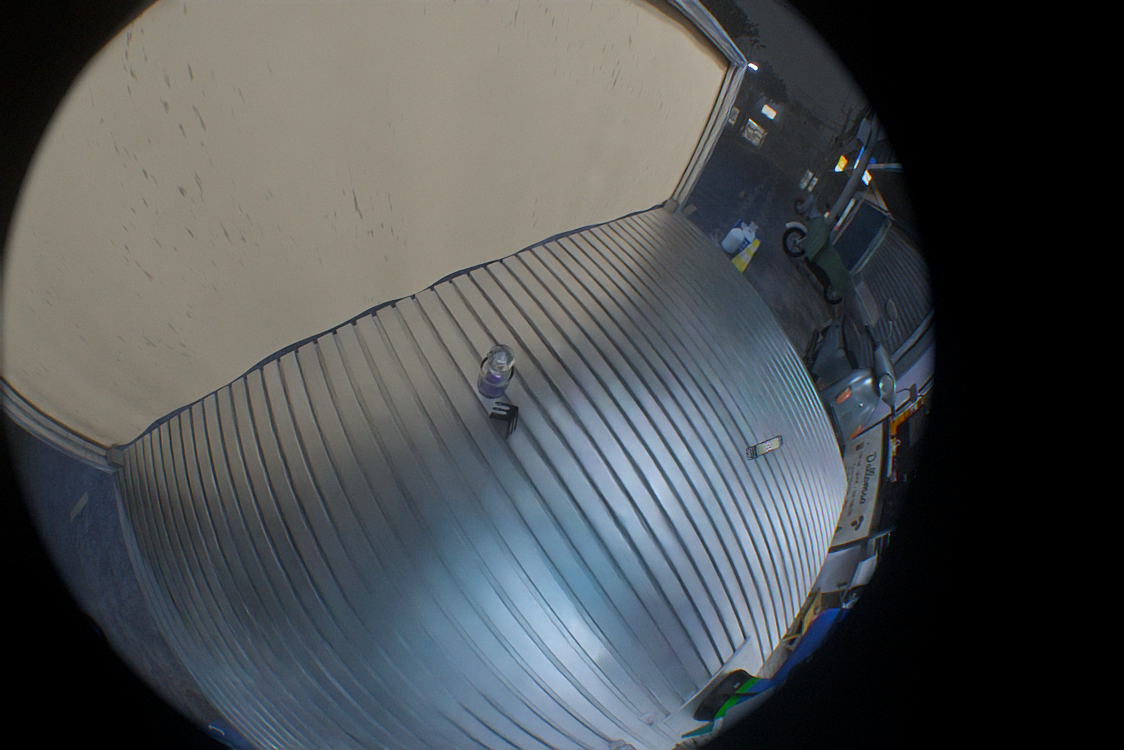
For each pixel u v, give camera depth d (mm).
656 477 355
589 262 572
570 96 311
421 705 166
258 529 292
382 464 363
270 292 343
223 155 174
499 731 131
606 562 295
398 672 203
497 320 486
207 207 204
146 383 277
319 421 398
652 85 323
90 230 94
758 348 486
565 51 237
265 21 90
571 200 535
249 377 412
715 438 388
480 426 397
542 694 178
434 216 399
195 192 182
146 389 285
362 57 173
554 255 581
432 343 460
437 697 179
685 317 522
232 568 248
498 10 170
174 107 100
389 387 420
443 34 183
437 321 481
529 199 462
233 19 68
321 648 208
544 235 586
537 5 168
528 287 526
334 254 359
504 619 258
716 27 146
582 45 233
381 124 246
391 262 426
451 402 414
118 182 100
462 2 153
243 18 73
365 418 396
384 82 206
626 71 291
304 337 451
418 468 364
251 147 187
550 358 454
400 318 496
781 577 188
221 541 267
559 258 572
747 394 424
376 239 379
